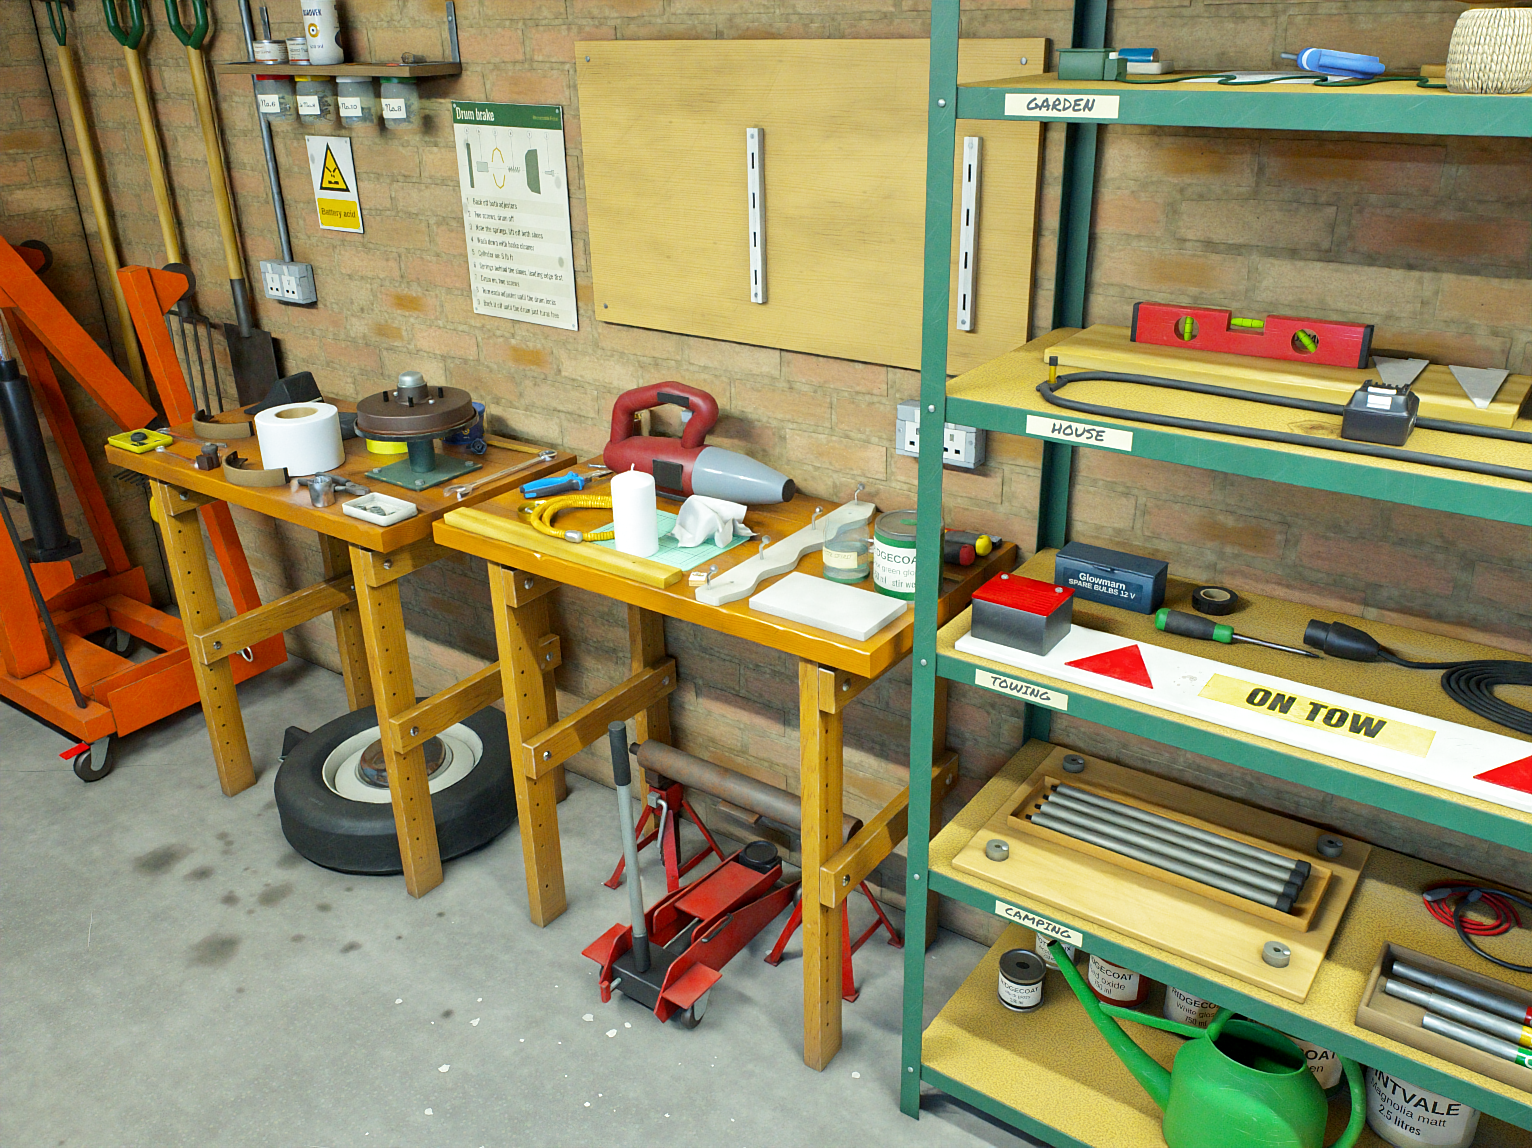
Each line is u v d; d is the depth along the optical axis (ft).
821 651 5.863
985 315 6.425
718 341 7.576
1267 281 5.634
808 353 7.223
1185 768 6.725
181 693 10.273
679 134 7.146
